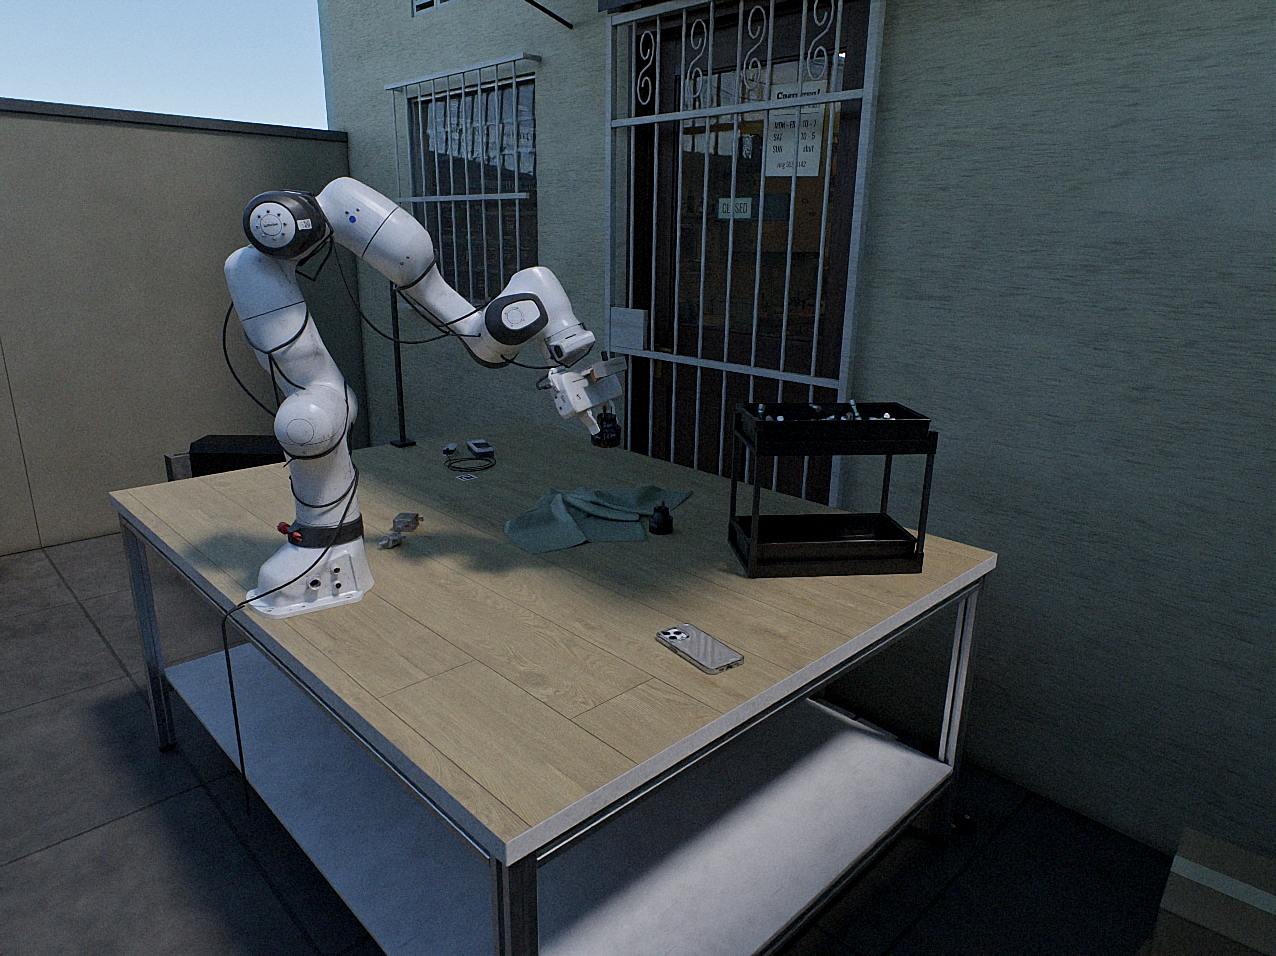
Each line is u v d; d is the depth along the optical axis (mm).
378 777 1842
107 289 3693
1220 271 1692
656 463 2456
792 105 2272
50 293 3552
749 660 1322
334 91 4286
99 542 3805
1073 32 1806
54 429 3666
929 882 1875
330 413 1387
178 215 3824
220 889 1821
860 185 2166
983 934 1737
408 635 1385
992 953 1691
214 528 1862
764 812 1751
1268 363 1662
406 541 1804
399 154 3933
